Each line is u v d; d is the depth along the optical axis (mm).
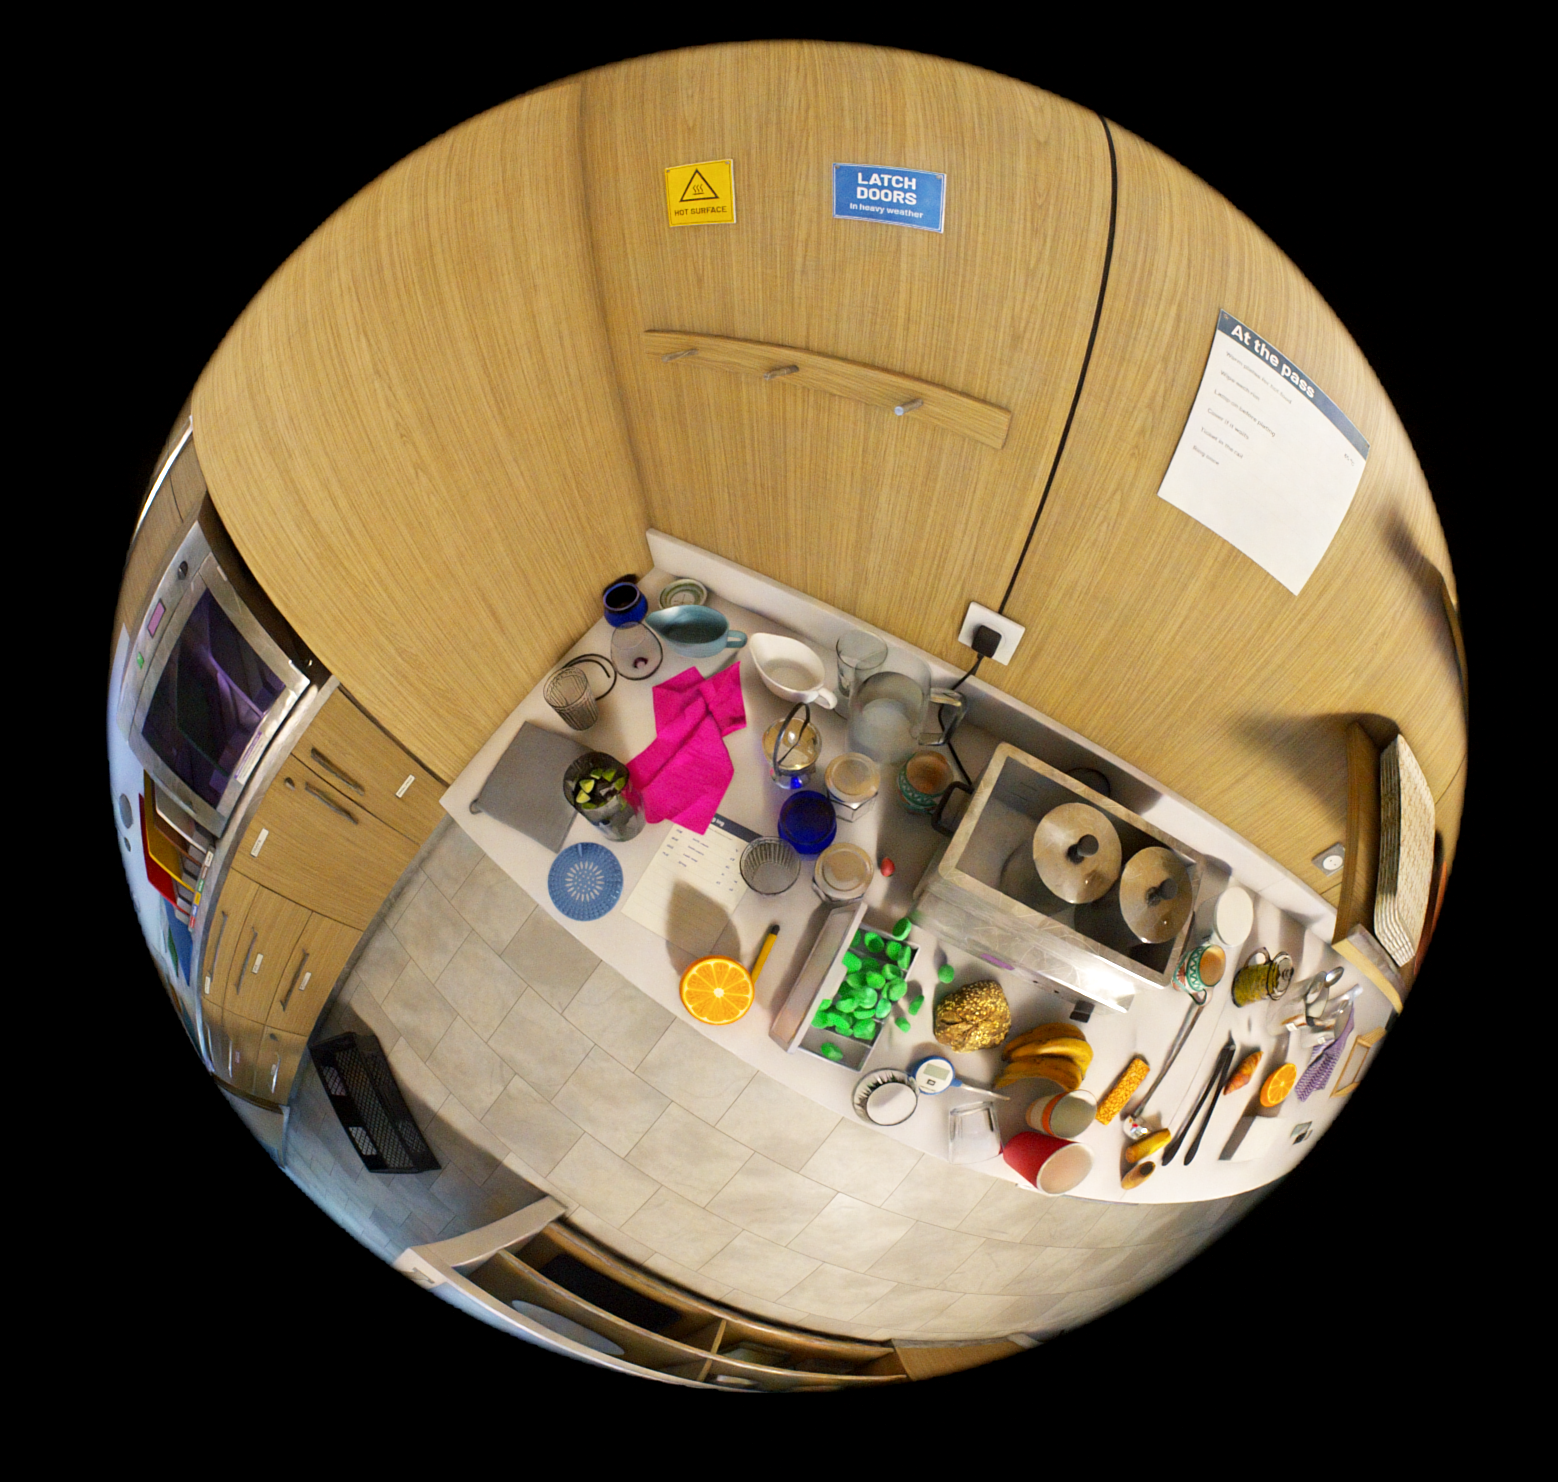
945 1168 1161
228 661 779
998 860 737
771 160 317
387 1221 688
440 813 1619
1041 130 145
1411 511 132
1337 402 168
